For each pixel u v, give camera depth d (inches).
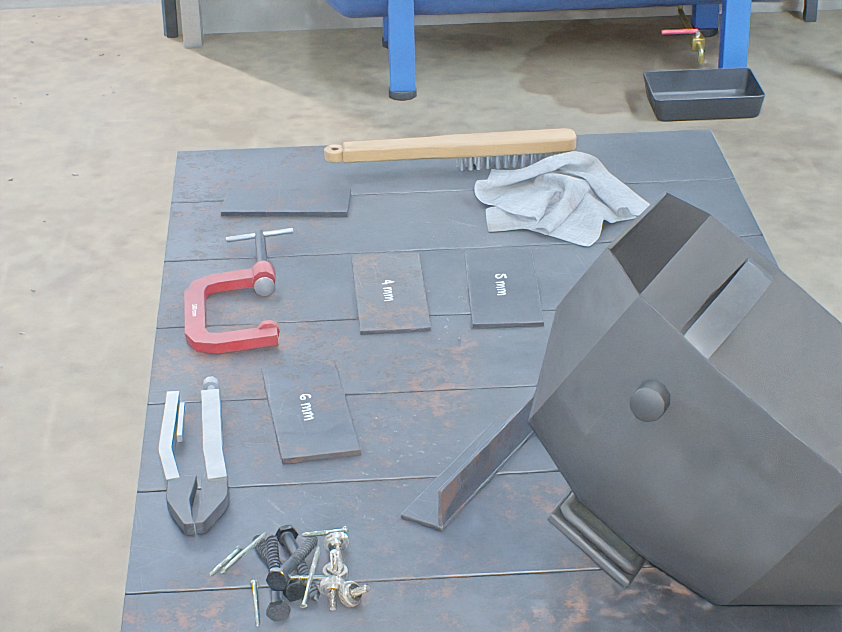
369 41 192.64
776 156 166.38
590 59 187.25
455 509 62.33
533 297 75.19
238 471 65.09
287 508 63.10
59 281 148.28
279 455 65.91
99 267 150.23
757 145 168.50
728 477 52.78
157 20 199.13
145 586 59.51
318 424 67.19
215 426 66.37
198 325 73.12
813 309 59.78
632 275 60.61
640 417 52.49
